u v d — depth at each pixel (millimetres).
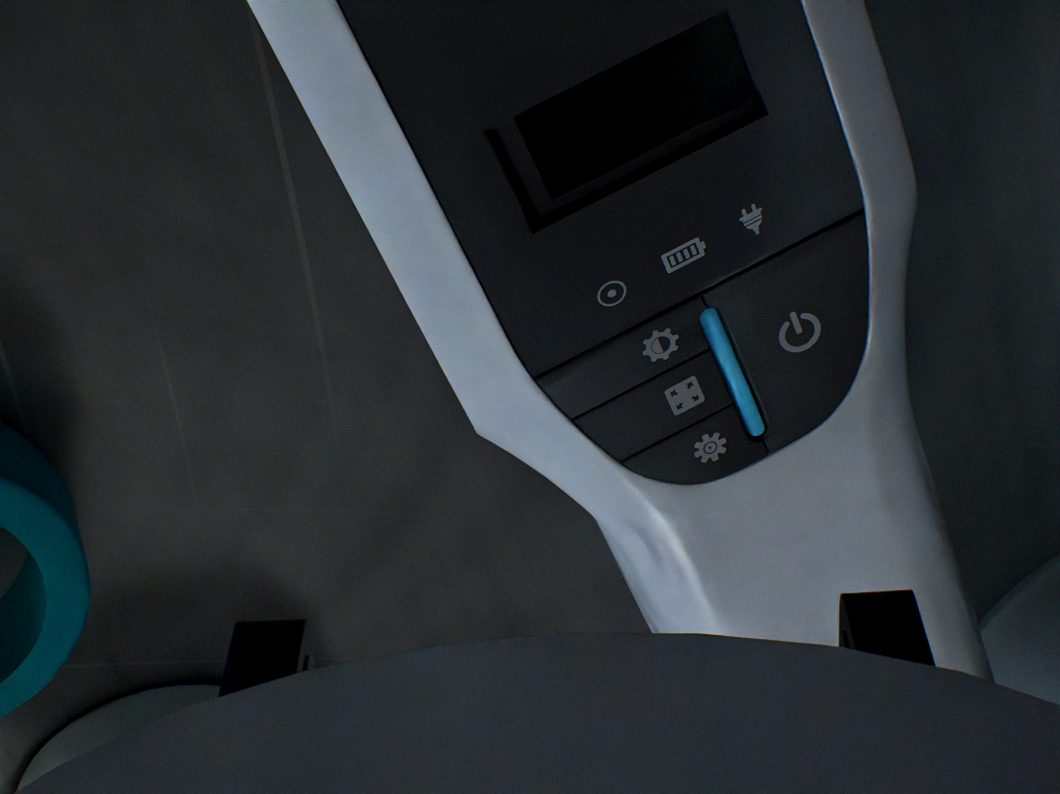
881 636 122
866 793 83
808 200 271
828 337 284
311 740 88
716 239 270
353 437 346
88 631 352
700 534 294
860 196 273
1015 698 95
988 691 94
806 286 278
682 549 296
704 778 83
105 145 301
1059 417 395
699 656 93
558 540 373
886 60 335
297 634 126
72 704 360
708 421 285
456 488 359
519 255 262
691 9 249
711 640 95
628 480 287
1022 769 87
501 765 84
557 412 278
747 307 277
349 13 235
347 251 325
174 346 325
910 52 336
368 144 248
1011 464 399
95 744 355
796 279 277
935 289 367
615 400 279
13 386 319
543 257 263
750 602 306
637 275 269
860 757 85
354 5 235
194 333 324
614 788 82
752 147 263
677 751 85
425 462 354
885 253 281
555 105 253
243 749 89
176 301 320
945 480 395
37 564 331
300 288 326
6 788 367
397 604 370
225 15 295
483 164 252
